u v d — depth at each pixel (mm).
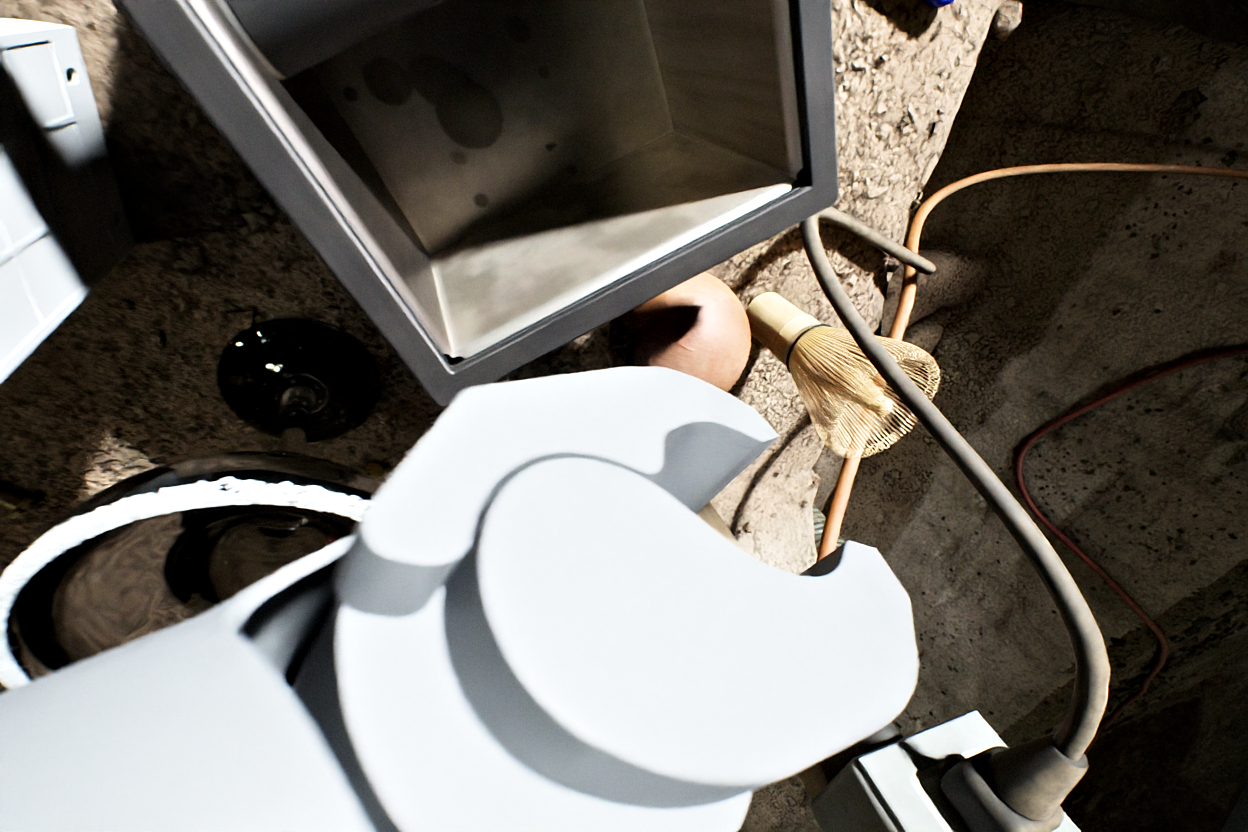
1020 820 179
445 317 192
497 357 172
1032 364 900
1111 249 801
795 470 445
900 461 1110
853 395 262
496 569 59
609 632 62
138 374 230
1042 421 886
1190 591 748
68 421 232
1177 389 762
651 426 97
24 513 249
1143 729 2013
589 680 56
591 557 68
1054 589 169
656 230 182
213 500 122
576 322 174
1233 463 727
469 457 68
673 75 218
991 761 191
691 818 66
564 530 69
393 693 57
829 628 86
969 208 920
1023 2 832
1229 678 1563
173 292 216
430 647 62
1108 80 764
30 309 140
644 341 246
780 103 162
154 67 176
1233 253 693
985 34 272
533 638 56
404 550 54
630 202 206
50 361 216
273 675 51
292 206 128
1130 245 781
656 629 66
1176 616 773
